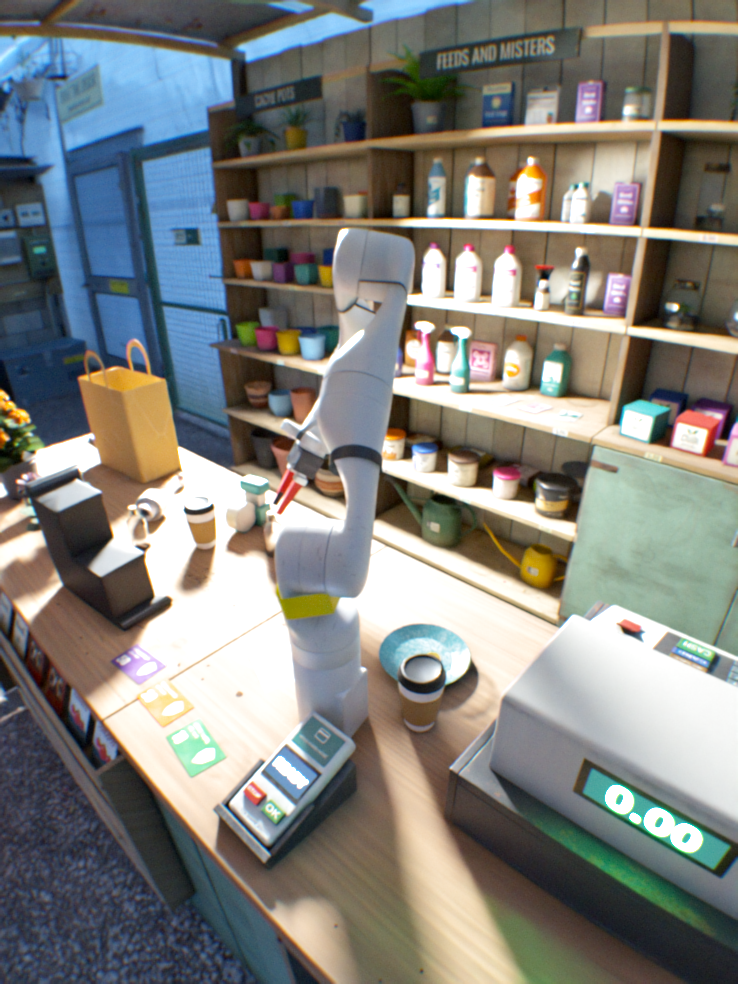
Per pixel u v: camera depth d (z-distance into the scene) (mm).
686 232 1471
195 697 824
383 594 1038
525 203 1790
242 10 2185
